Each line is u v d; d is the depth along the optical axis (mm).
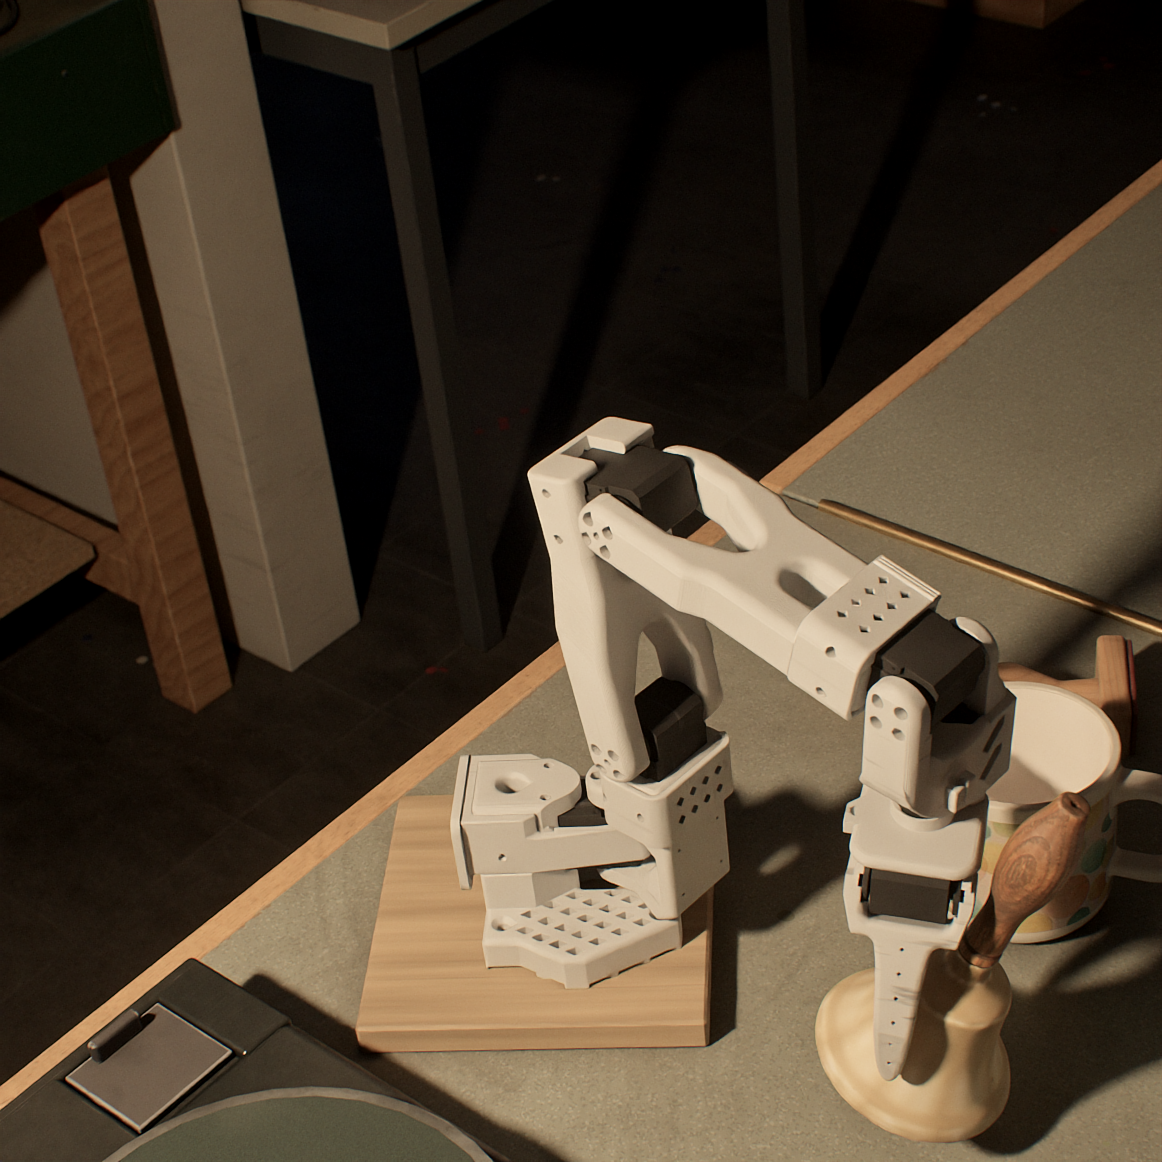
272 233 2510
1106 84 3793
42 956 2432
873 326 3265
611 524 878
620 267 3477
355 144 3910
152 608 2663
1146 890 1059
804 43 2848
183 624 2661
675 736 968
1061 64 3869
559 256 3524
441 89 4049
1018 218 3468
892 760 838
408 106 2358
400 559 2936
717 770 990
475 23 2401
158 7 2292
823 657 836
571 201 3663
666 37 4124
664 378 3214
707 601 867
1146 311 1457
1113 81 3799
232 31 2374
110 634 2873
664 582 872
